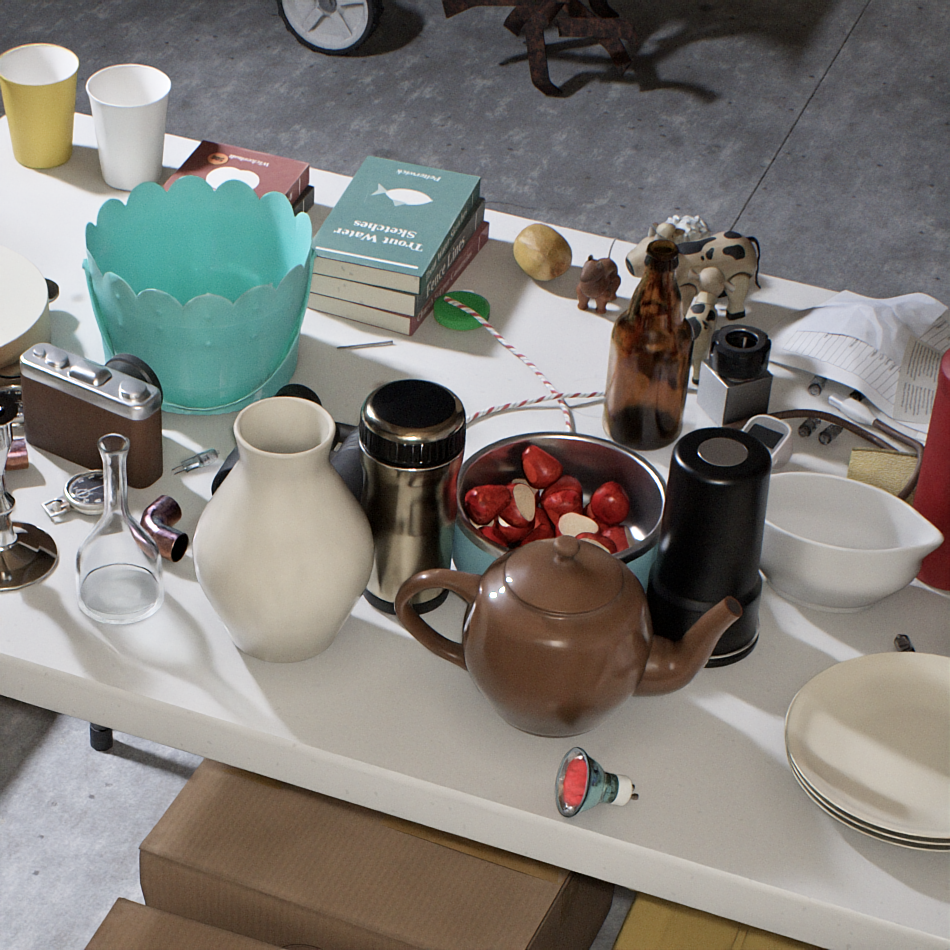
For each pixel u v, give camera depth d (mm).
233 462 2185
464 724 2039
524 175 4019
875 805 1946
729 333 2289
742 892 1926
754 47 4297
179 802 2763
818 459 2279
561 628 1949
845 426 2301
